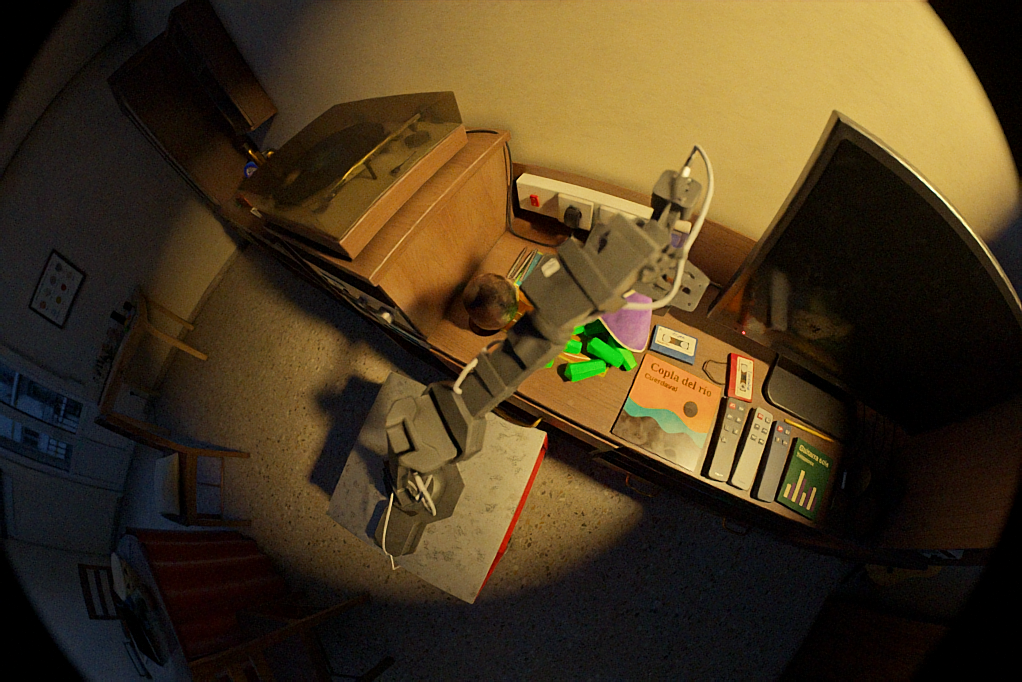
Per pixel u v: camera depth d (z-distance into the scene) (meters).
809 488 0.362
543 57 0.398
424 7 0.365
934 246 0.098
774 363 0.497
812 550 0.605
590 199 0.595
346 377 1.513
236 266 2.313
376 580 1.031
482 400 0.312
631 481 1.070
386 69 0.550
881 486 0.278
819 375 0.405
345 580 1.038
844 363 0.335
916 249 0.125
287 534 1.167
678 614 0.763
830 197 0.194
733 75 0.256
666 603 0.802
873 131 0.148
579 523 1.037
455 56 0.462
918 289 0.145
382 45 0.481
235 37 0.500
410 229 0.480
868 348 0.272
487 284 0.568
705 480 0.448
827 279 0.270
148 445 0.911
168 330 1.892
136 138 0.949
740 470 0.422
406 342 1.393
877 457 0.324
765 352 0.519
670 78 0.323
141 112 0.557
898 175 0.103
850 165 0.148
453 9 0.357
